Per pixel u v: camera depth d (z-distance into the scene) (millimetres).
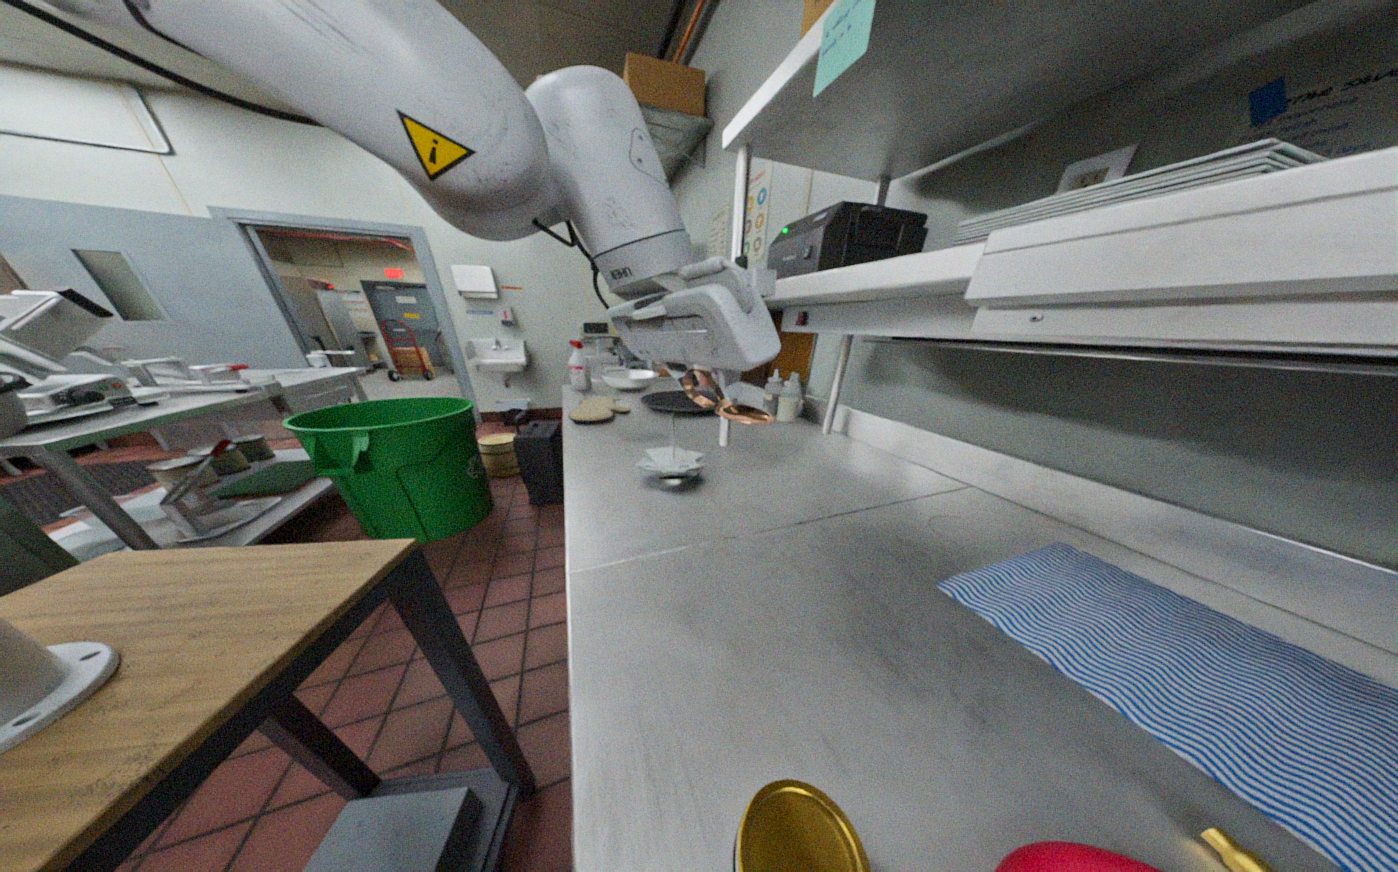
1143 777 227
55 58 1787
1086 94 429
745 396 1426
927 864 188
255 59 116
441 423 1435
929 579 403
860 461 755
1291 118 337
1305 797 217
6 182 1975
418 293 6757
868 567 421
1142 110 419
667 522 507
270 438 2819
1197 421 416
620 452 778
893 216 492
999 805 212
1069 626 340
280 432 2836
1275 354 247
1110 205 261
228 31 111
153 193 2165
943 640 324
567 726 878
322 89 123
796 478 664
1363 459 331
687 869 184
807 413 1073
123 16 143
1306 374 350
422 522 1528
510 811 646
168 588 332
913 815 207
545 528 1718
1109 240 181
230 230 2301
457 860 574
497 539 1623
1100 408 491
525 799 734
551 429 1871
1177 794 219
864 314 484
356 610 336
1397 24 292
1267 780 225
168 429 2517
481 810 639
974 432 652
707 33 1339
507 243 2885
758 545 458
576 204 217
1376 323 134
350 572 358
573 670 289
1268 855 194
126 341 2269
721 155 1378
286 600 321
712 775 223
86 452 2530
